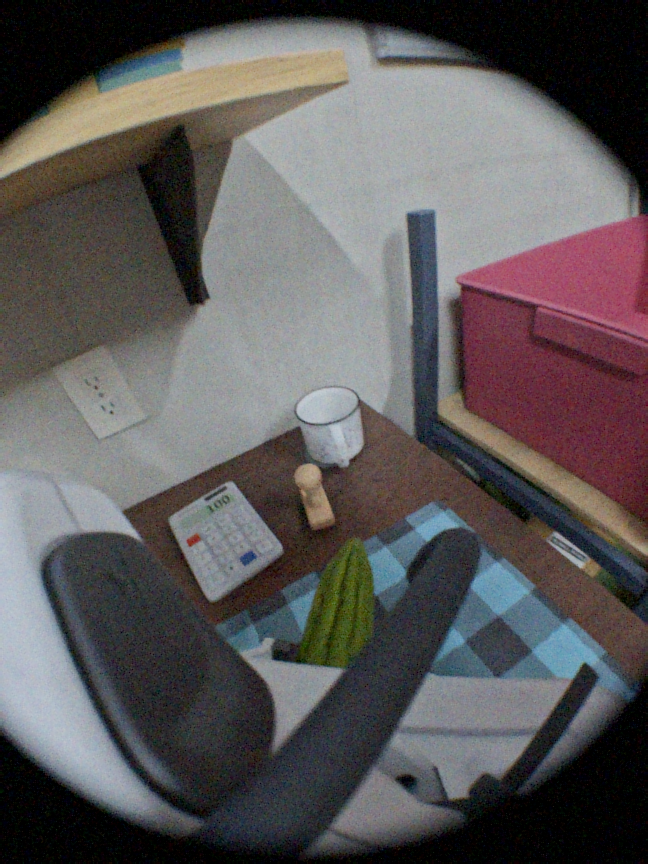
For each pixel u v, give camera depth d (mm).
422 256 490
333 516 431
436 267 508
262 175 406
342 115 405
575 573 328
